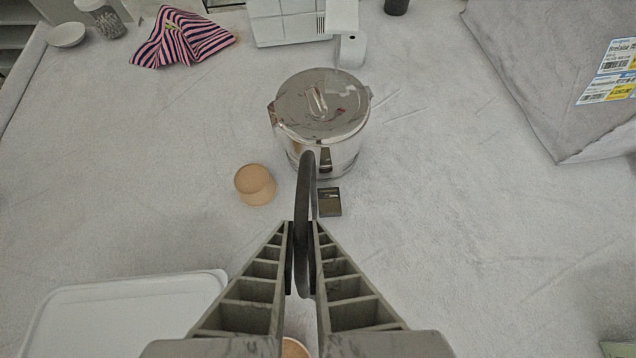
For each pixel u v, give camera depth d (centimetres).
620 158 59.0
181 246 52.6
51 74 76.6
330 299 7.5
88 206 57.2
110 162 62.1
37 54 79.5
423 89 70.0
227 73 74.9
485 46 75.4
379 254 50.9
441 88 70.0
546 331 44.4
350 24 43.9
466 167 59.0
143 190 58.6
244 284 7.3
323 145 43.8
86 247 53.0
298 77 49.1
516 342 43.8
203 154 62.5
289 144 49.2
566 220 52.9
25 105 71.3
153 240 53.3
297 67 75.2
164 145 64.0
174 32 70.3
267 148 62.8
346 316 6.6
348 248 51.6
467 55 75.6
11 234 54.7
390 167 59.6
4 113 68.7
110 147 64.1
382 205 55.5
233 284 7.0
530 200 55.0
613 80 30.3
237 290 7.3
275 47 79.4
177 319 34.9
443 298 47.1
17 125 68.2
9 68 172.4
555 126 58.2
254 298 7.4
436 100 68.2
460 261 49.9
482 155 60.3
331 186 57.8
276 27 73.7
